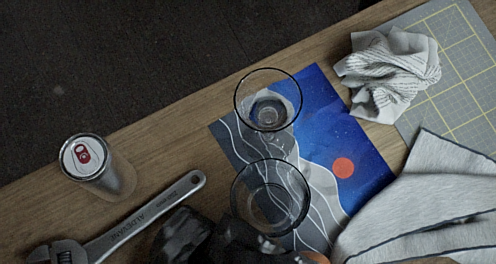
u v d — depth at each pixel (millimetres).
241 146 812
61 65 1834
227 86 834
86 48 1844
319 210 787
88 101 1803
